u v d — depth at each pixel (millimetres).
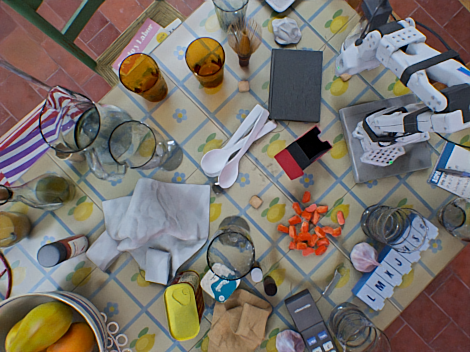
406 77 344
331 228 559
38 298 512
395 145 497
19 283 557
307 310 535
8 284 552
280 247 563
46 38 1337
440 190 570
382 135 478
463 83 318
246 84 569
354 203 568
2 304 453
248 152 570
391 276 536
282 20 566
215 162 553
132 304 557
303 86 558
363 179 552
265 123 572
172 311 477
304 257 563
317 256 563
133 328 555
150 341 555
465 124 313
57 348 449
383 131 452
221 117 572
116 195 565
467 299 1304
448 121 310
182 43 577
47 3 1342
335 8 582
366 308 560
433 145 573
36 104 1324
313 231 565
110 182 566
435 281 1306
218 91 574
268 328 557
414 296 561
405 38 354
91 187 565
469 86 308
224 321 545
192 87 574
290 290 560
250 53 522
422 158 555
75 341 460
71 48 771
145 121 571
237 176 568
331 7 582
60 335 443
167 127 571
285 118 555
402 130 382
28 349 398
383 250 558
